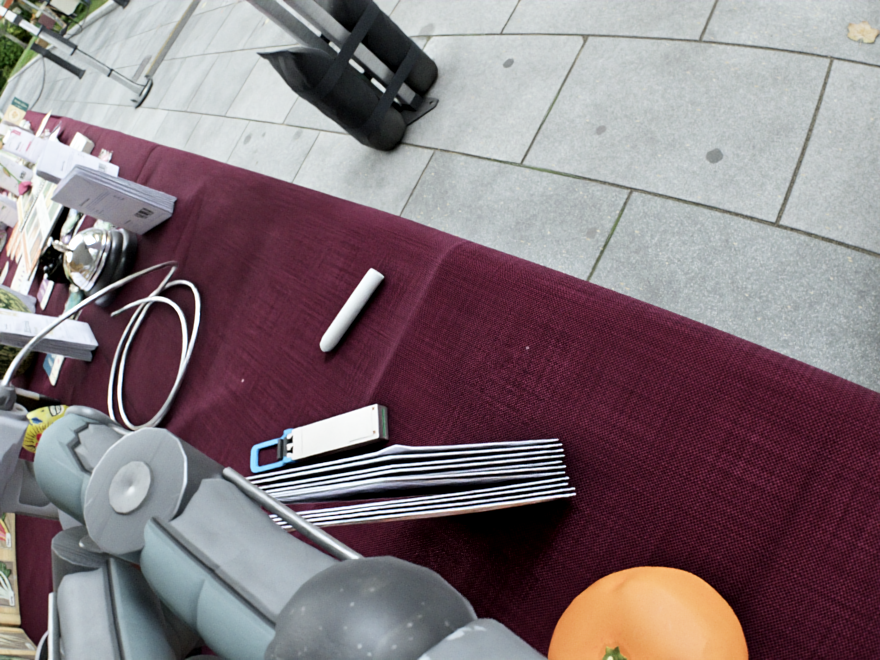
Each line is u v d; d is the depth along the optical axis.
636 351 0.230
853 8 0.896
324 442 0.309
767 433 0.188
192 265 0.499
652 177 1.077
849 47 0.887
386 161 1.603
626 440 0.220
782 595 0.165
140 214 0.562
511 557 0.231
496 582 0.231
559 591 0.214
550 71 1.337
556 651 0.169
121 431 0.092
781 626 0.161
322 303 0.363
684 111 1.077
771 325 0.856
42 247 0.866
